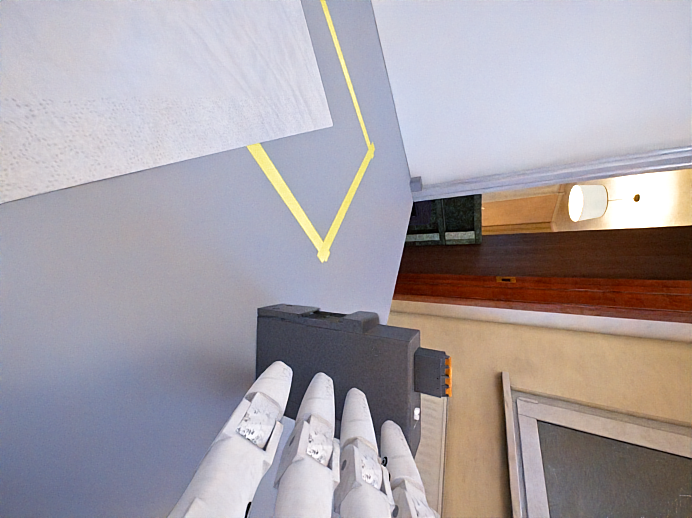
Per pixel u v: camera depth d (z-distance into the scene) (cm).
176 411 12.5
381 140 42.1
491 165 53.2
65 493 9.0
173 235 12.6
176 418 12.5
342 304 28.6
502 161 51.8
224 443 5.2
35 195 8.5
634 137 41.7
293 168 21.2
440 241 196.7
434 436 109.3
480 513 96.7
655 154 41.7
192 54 13.4
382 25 40.9
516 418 116.9
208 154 14.2
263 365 16.6
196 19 13.7
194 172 13.6
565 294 113.5
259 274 17.6
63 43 9.1
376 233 39.0
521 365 124.3
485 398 121.0
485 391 122.9
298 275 21.5
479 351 136.2
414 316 165.9
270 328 16.5
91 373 9.7
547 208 537.4
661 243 138.1
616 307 102.8
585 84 38.6
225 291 15.2
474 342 140.3
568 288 113.7
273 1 19.2
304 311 16.1
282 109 19.9
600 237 154.3
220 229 14.9
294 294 21.0
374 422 12.4
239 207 16.2
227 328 15.2
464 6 36.3
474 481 103.4
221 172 15.1
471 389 125.8
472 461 107.7
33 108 8.5
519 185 51.7
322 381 10.0
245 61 16.7
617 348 114.0
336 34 28.5
